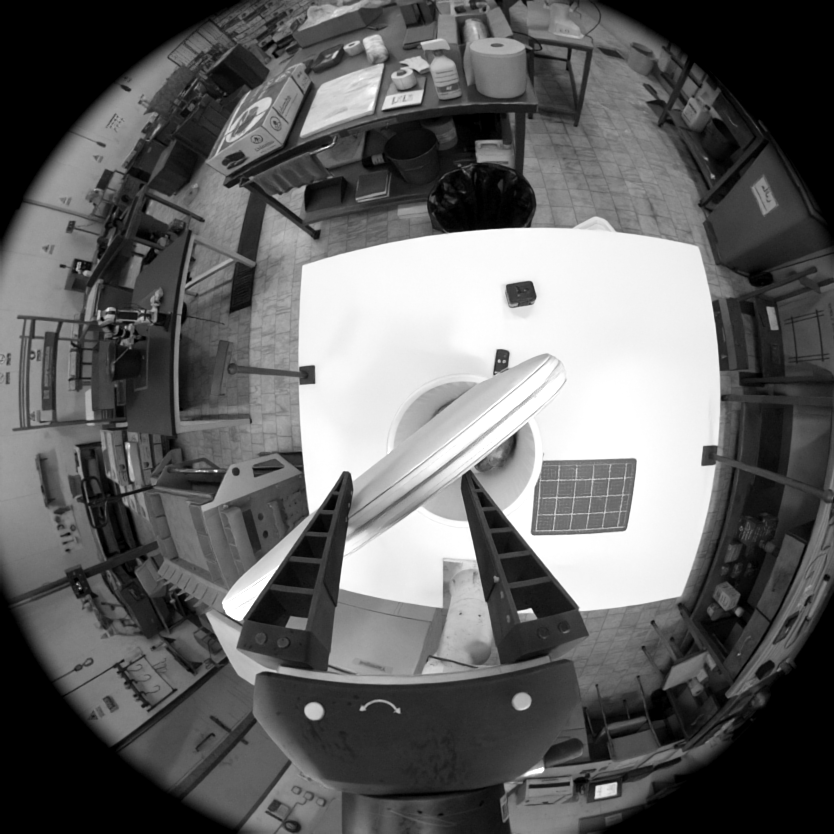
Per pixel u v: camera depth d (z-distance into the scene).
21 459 1.301
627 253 0.564
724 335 0.927
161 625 2.144
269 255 1.808
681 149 0.856
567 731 1.038
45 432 1.816
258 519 0.987
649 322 0.570
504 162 0.965
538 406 0.143
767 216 0.397
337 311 0.803
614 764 0.613
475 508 0.137
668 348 0.560
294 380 1.795
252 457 1.966
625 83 0.826
